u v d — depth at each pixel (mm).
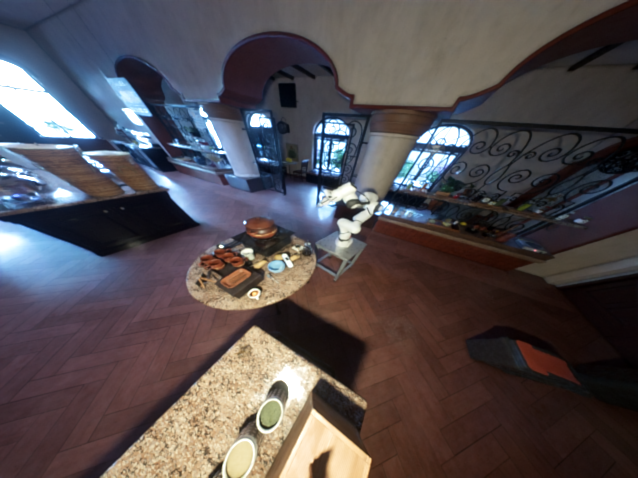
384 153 2034
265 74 2414
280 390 500
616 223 1614
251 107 2941
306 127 4531
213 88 2426
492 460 879
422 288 1908
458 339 1429
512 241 2147
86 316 1300
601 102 2263
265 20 1579
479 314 1674
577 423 1038
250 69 2245
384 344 1335
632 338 1442
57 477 723
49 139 4331
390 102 1617
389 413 995
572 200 2353
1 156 1941
